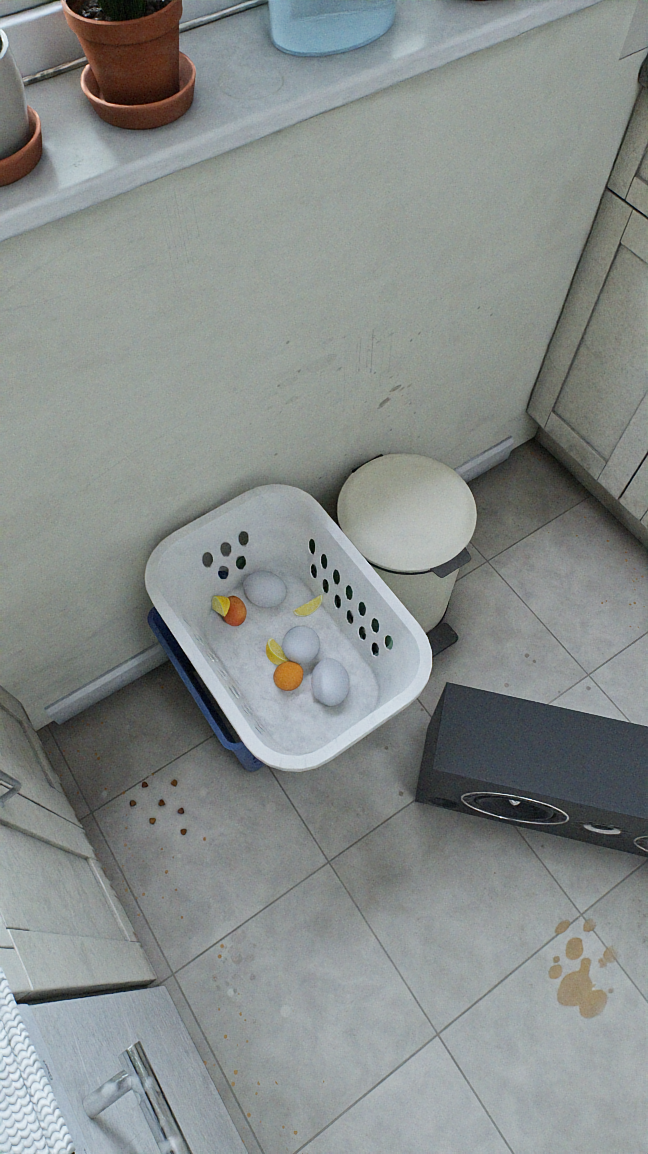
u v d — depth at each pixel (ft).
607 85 3.353
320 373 3.742
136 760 4.802
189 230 2.656
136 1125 2.383
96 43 2.093
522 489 5.794
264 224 2.830
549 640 5.189
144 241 2.584
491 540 5.576
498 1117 3.905
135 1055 2.132
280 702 4.053
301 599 4.349
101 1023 2.616
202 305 2.956
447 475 4.359
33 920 2.595
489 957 4.259
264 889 4.434
